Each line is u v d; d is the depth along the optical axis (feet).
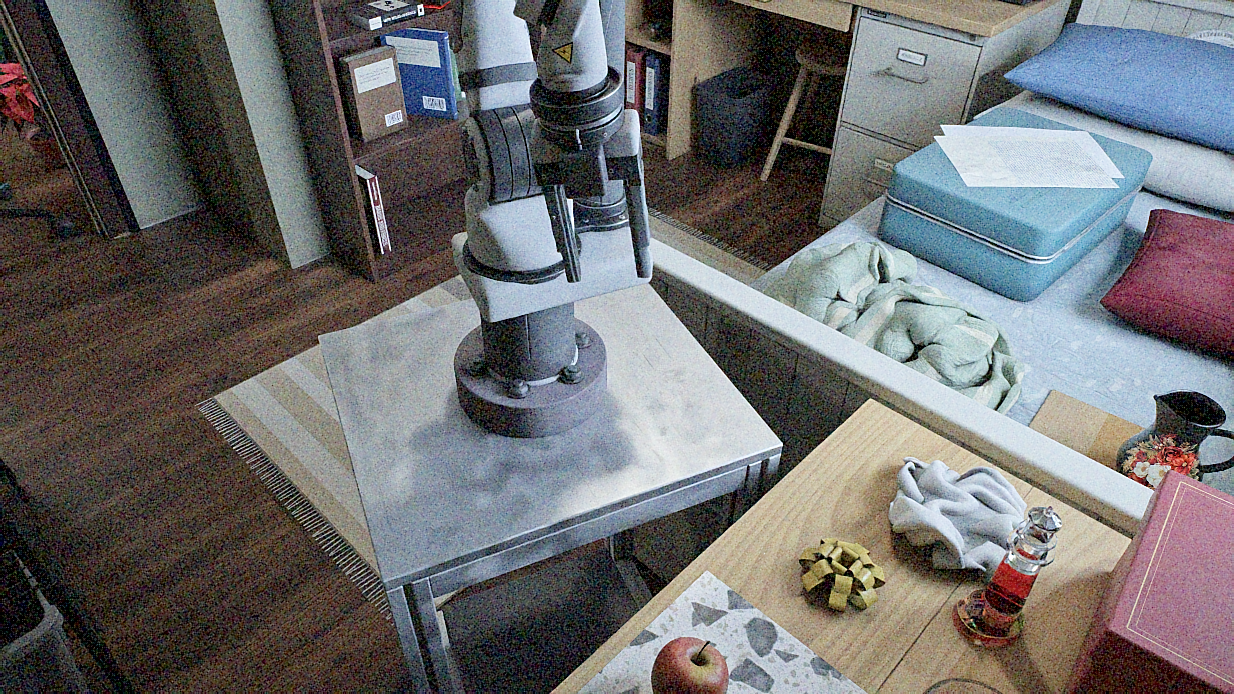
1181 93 5.541
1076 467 2.808
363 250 7.803
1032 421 4.050
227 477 6.036
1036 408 4.140
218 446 6.281
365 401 2.982
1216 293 4.345
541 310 2.650
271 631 5.055
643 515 2.742
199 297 7.808
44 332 7.374
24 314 7.582
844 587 2.331
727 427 2.887
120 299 7.775
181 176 8.838
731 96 10.241
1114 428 4.014
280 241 8.088
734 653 2.255
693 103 9.952
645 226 2.181
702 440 2.837
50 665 4.010
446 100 7.772
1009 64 7.410
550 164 2.025
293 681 4.802
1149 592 1.921
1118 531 2.775
